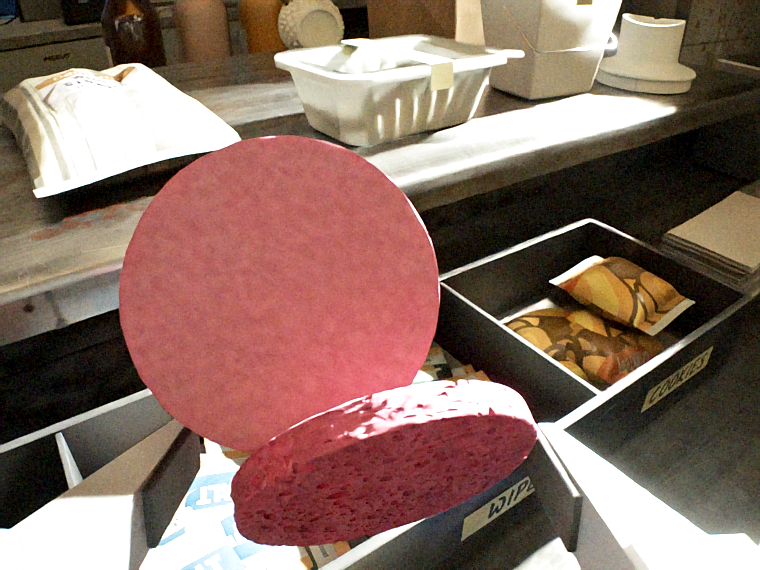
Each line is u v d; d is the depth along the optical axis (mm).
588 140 491
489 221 676
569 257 528
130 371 448
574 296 456
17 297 274
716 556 83
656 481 358
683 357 374
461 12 654
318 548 284
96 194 367
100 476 107
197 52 831
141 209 346
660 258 472
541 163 466
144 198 363
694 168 834
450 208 655
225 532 288
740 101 631
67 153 341
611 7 538
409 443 109
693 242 509
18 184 388
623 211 702
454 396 109
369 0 754
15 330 280
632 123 521
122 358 461
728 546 85
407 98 435
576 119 514
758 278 517
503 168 441
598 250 524
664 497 348
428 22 690
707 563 81
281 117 513
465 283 454
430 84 441
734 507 339
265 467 108
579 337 429
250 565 275
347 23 2986
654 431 395
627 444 385
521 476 303
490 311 492
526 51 536
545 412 375
